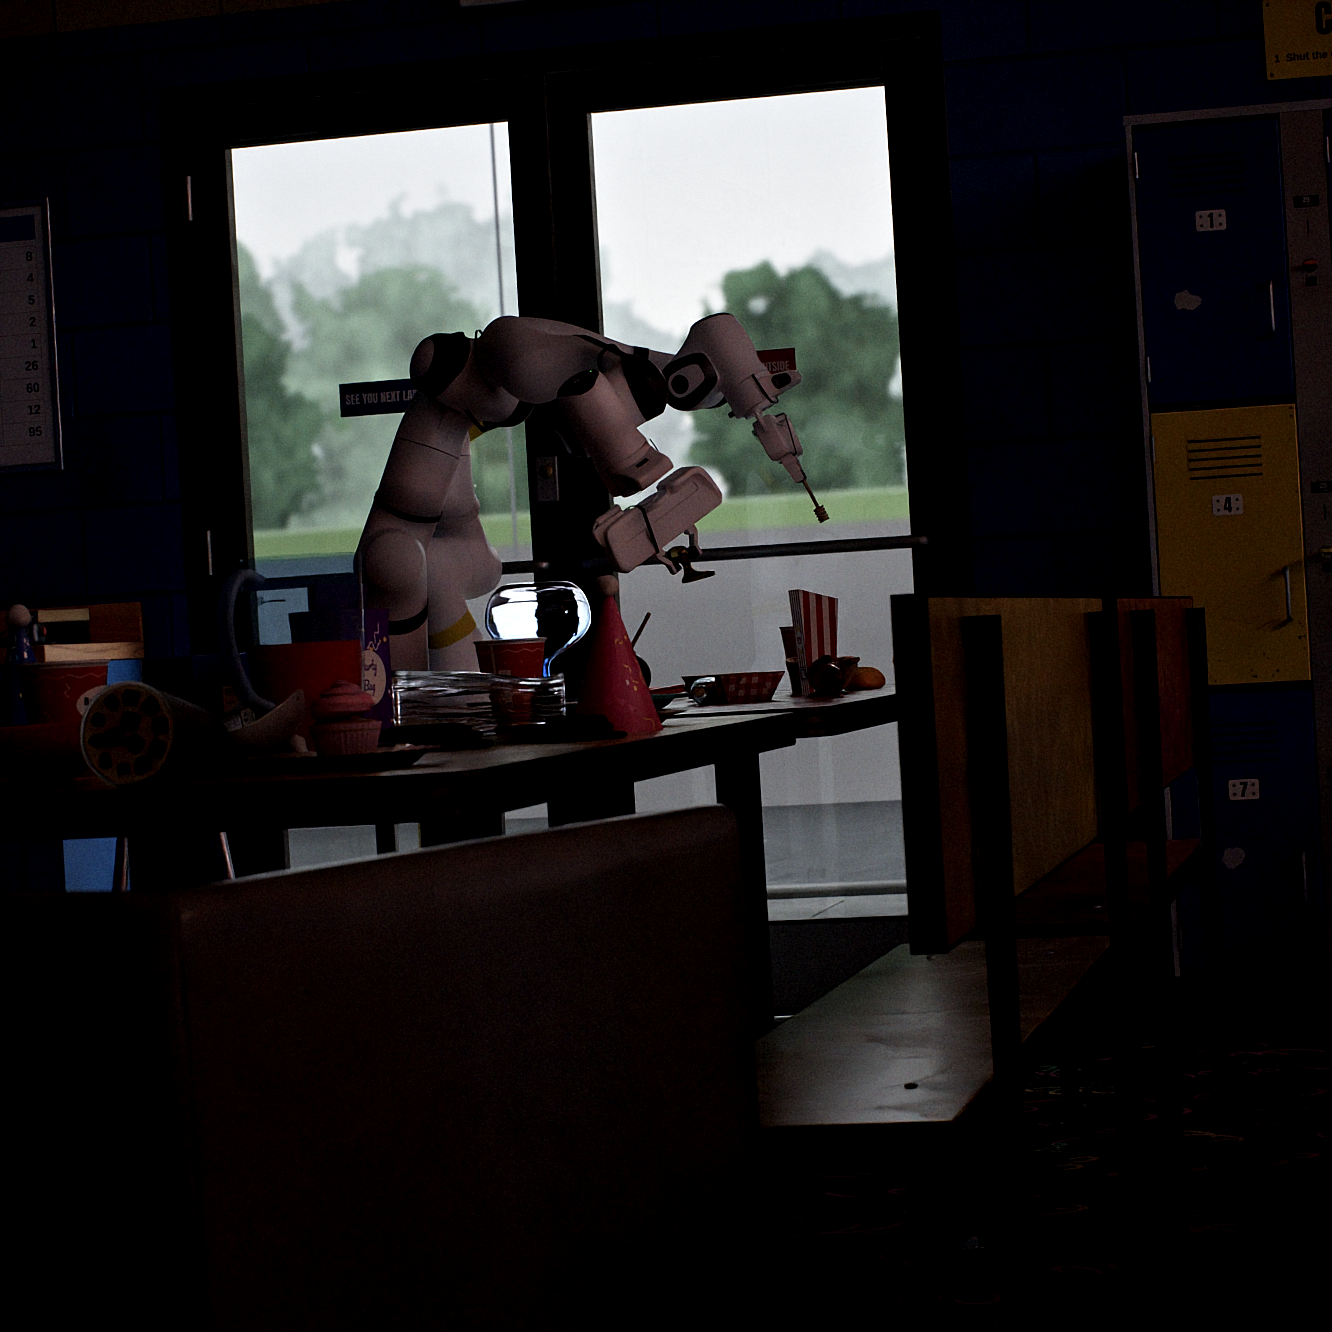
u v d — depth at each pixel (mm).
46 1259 1707
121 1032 1690
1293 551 6644
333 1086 1787
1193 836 6697
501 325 5278
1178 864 5185
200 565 7613
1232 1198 4800
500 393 5359
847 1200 4993
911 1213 3946
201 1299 1679
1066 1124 5580
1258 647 6662
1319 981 6679
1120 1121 3892
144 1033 1686
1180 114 6673
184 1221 1678
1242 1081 5992
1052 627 3524
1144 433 6702
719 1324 2206
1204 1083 5998
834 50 7279
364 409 7583
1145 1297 3889
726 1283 2219
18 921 1723
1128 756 4344
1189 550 6687
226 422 7634
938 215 7239
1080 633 3813
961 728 2786
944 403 7244
